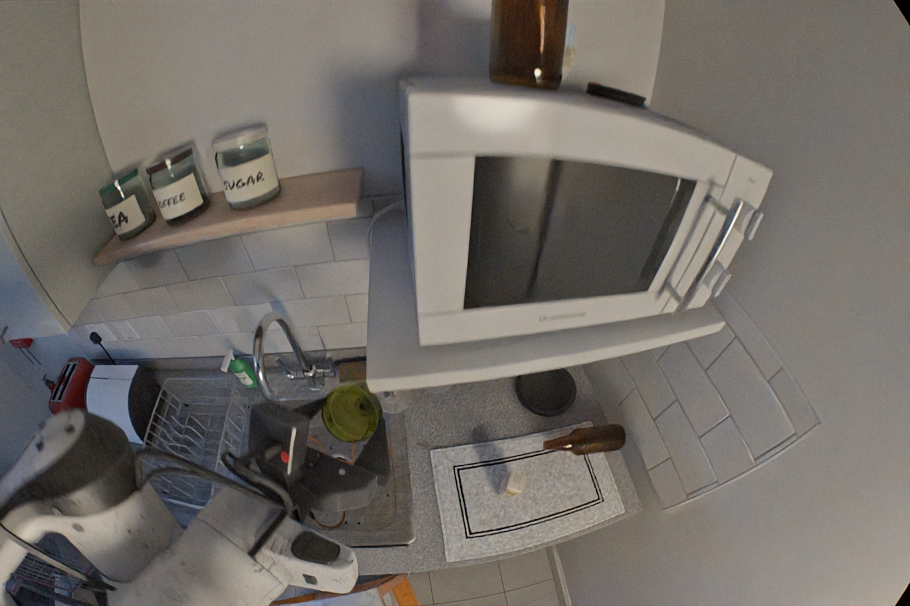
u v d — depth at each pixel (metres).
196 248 0.558
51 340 0.621
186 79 0.323
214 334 0.754
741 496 0.296
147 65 0.268
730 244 0.284
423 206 0.215
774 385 0.273
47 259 0.229
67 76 0.156
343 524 0.686
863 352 0.119
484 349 0.341
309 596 0.776
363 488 0.233
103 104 0.271
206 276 0.615
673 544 0.430
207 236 0.391
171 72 0.301
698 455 0.422
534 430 0.744
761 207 0.285
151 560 0.097
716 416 0.392
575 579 0.839
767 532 0.209
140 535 0.098
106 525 0.076
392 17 0.343
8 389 0.581
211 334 0.750
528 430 0.745
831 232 0.166
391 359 0.330
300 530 0.163
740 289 0.353
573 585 0.844
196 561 0.104
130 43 0.218
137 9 0.175
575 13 0.345
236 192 0.385
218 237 0.555
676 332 0.356
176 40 0.262
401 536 0.548
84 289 0.329
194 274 0.603
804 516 0.150
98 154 0.320
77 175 0.275
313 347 0.846
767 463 0.261
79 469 0.074
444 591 0.996
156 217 0.438
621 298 0.321
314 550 0.153
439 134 0.179
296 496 0.202
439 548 0.531
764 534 0.213
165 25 0.231
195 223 0.393
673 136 0.185
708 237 0.271
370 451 0.286
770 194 0.262
